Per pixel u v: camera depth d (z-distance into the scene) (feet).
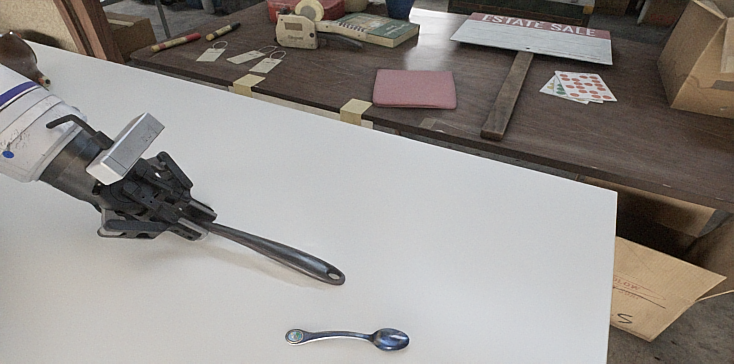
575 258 1.581
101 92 2.643
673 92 2.803
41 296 1.403
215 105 2.520
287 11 3.446
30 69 2.403
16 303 1.382
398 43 3.650
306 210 1.773
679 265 3.155
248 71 3.157
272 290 1.443
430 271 1.519
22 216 1.717
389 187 1.907
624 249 3.363
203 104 2.528
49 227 1.668
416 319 1.360
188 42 3.632
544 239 1.659
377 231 1.677
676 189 2.073
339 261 1.549
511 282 1.486
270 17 4.067
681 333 3.902
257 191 1.872
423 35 3.877
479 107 2.748
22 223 1.683
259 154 2.109
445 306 1.402
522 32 3.764
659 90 3.007
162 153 1.603
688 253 3.934
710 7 2.427
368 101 2.800
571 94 2.882
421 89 2.872
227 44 3.605
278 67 3.230
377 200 1.832
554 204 1.831
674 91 2.789
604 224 1.733
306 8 3.348
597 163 2.248
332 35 3.471
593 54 3.360
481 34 3.705
